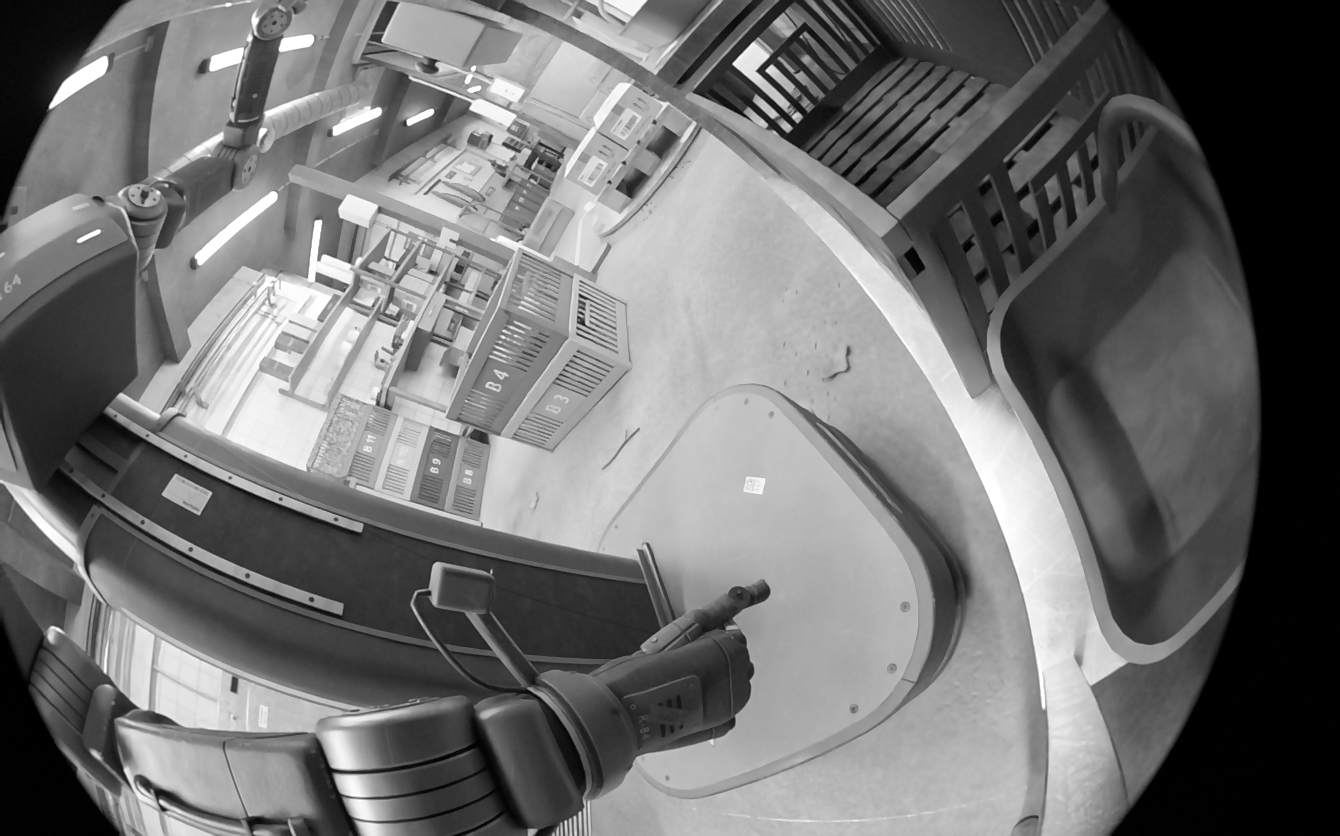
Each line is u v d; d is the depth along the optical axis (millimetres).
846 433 579
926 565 228
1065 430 178
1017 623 251
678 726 148
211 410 1895
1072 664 98
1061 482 118
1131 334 115
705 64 666
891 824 231
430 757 84
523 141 8836
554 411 1479
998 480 231
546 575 406
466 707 111
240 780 51
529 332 1184
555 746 110
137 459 174
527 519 1689
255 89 281
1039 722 157
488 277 5850
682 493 511
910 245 164
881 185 408
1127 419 119
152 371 1548
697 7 609
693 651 170
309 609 226
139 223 169
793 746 245
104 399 144
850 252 451
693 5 603
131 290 152
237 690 905
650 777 350
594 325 1427
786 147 254
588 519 1221
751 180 1046
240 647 167
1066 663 108
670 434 1006
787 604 322
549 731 113
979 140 107
